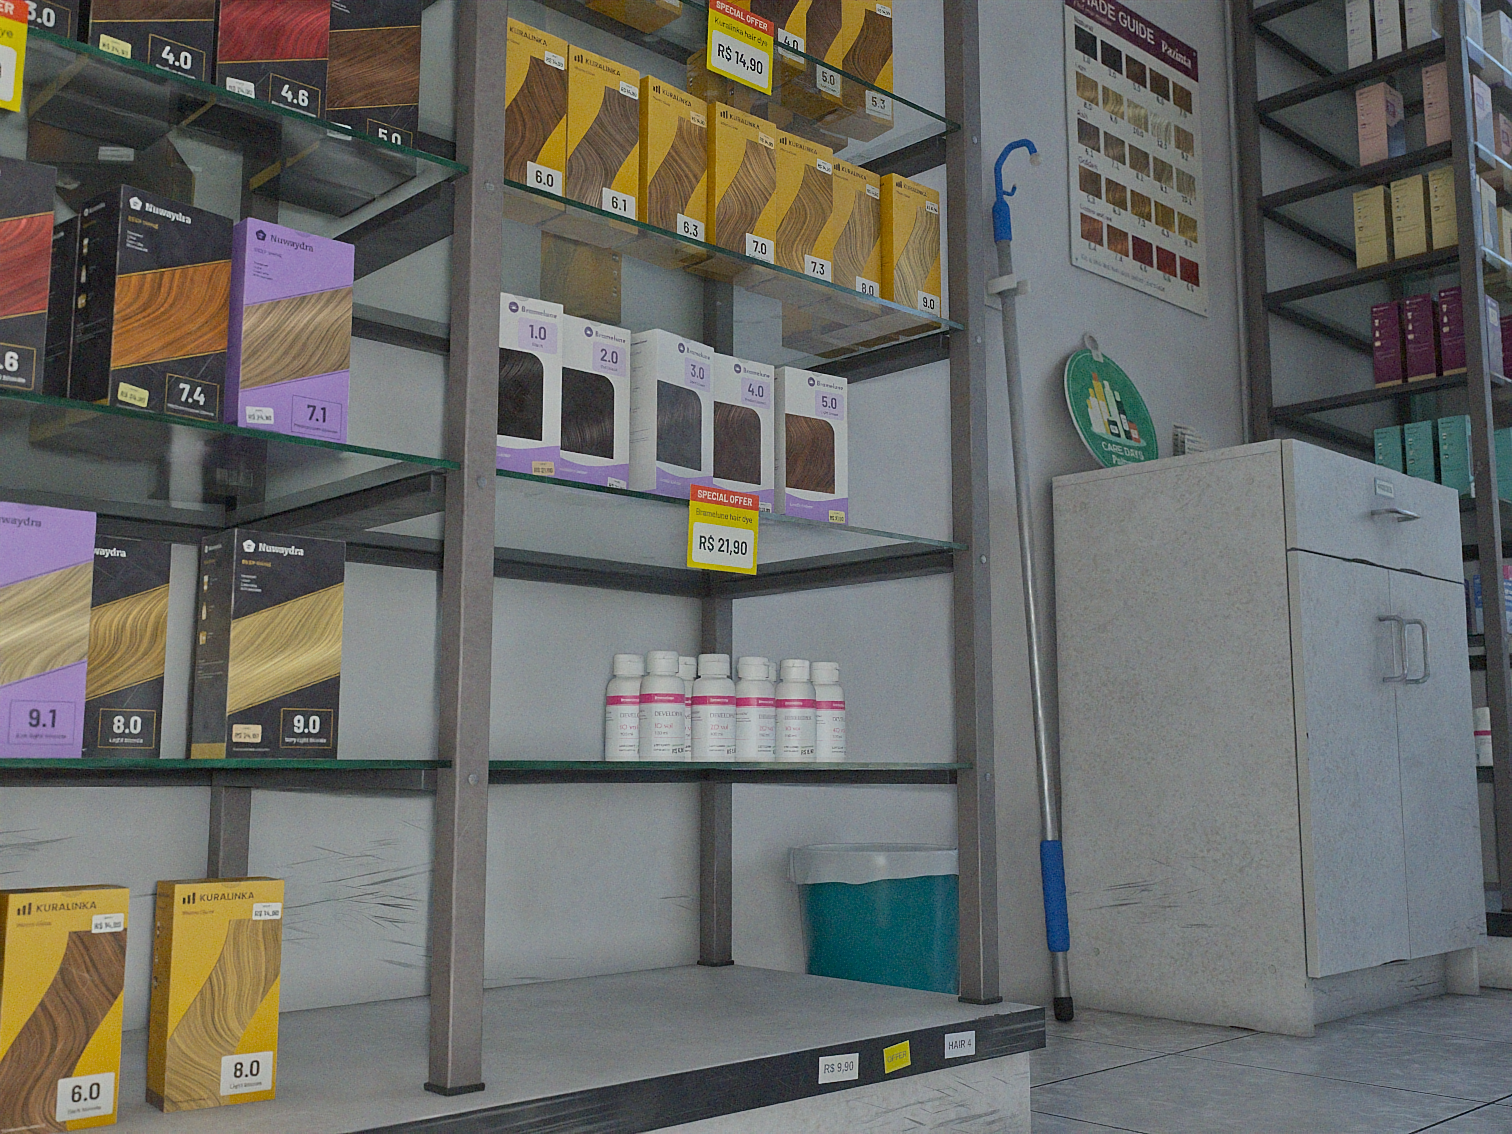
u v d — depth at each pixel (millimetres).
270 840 1520
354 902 1576
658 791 1873
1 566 971
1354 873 2200
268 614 1095
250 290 1109
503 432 1263
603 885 1800
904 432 2289
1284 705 2172
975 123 1702
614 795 1825
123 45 1065
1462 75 2767
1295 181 3266
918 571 1669
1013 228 2541
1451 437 2759
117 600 1120
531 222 1349
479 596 1183
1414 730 2390
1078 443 2610
